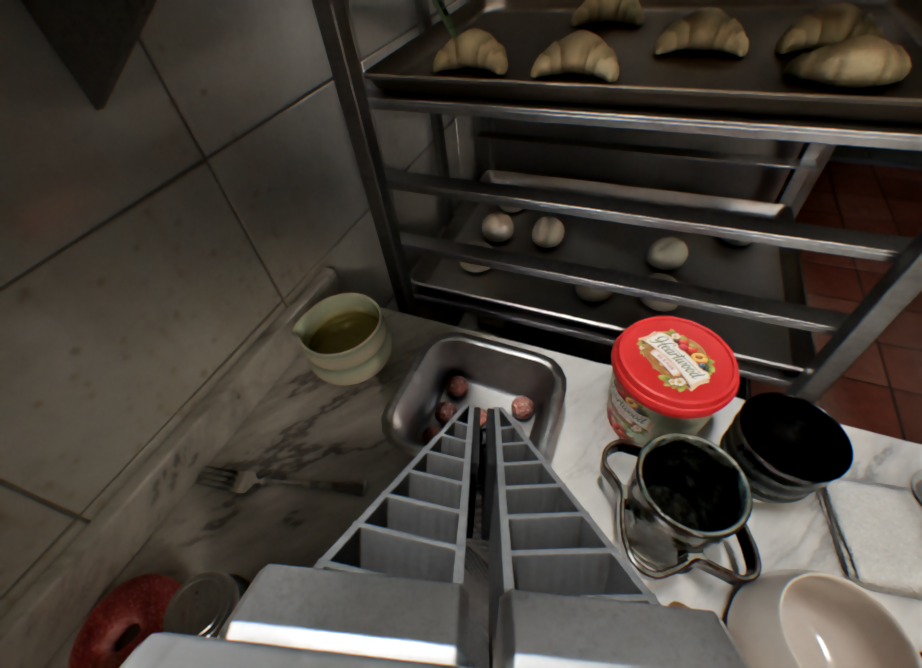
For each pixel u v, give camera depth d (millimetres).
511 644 50
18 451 344
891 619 279
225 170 458
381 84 509
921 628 343
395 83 500
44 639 372
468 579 311
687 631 53
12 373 330
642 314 673
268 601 53
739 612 318
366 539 74
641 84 464
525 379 503
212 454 498
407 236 689
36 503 365
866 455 438
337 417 527
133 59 357
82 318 365
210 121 430
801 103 367
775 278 699
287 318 569
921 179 2155
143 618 376
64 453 376
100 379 389
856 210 2034
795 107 372
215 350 498
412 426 487
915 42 474
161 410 452
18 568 363
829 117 372
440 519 81
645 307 682
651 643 51
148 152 384
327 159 600
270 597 54
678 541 327
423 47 605
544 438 414
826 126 368
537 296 721
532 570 71
